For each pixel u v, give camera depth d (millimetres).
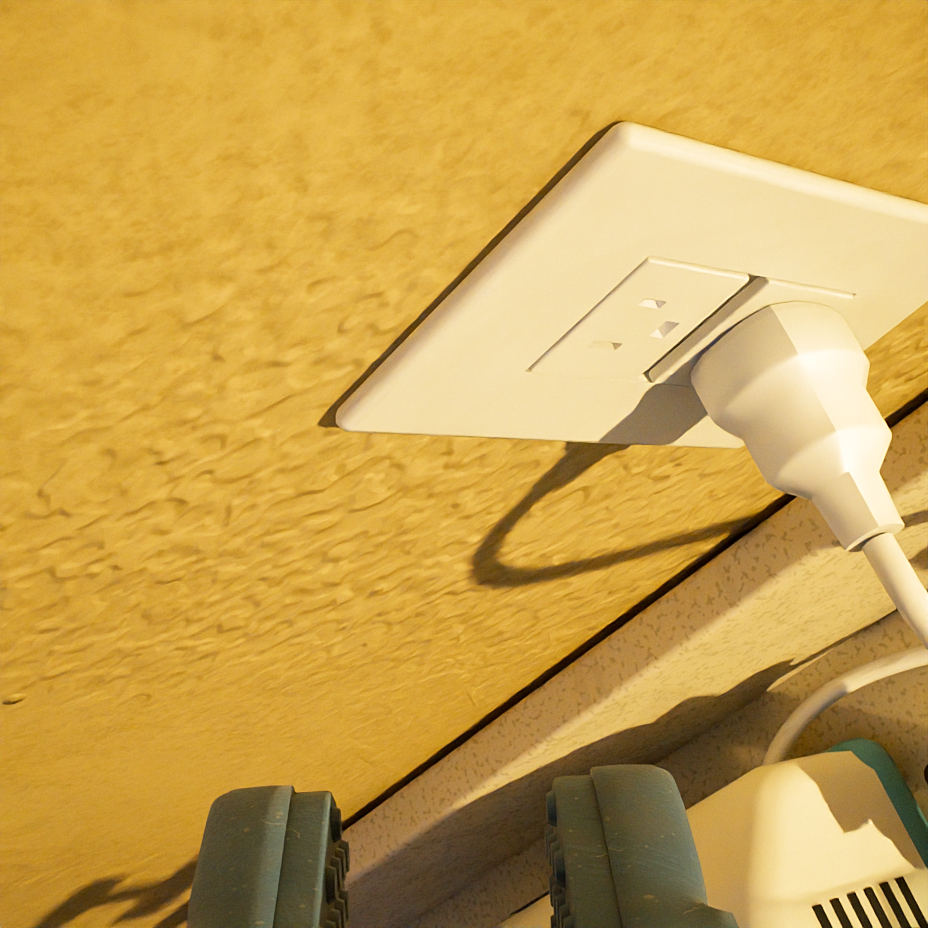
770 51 236
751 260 282
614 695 465
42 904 491
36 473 260
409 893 607
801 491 299
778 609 448
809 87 249
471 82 214
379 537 340
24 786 390
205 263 227
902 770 507
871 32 242
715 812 460
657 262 268
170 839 484
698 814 468
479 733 504
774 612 449
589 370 294
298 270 238
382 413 278
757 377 297
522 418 303
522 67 216
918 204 295
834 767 477
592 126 235
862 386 305
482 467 329
